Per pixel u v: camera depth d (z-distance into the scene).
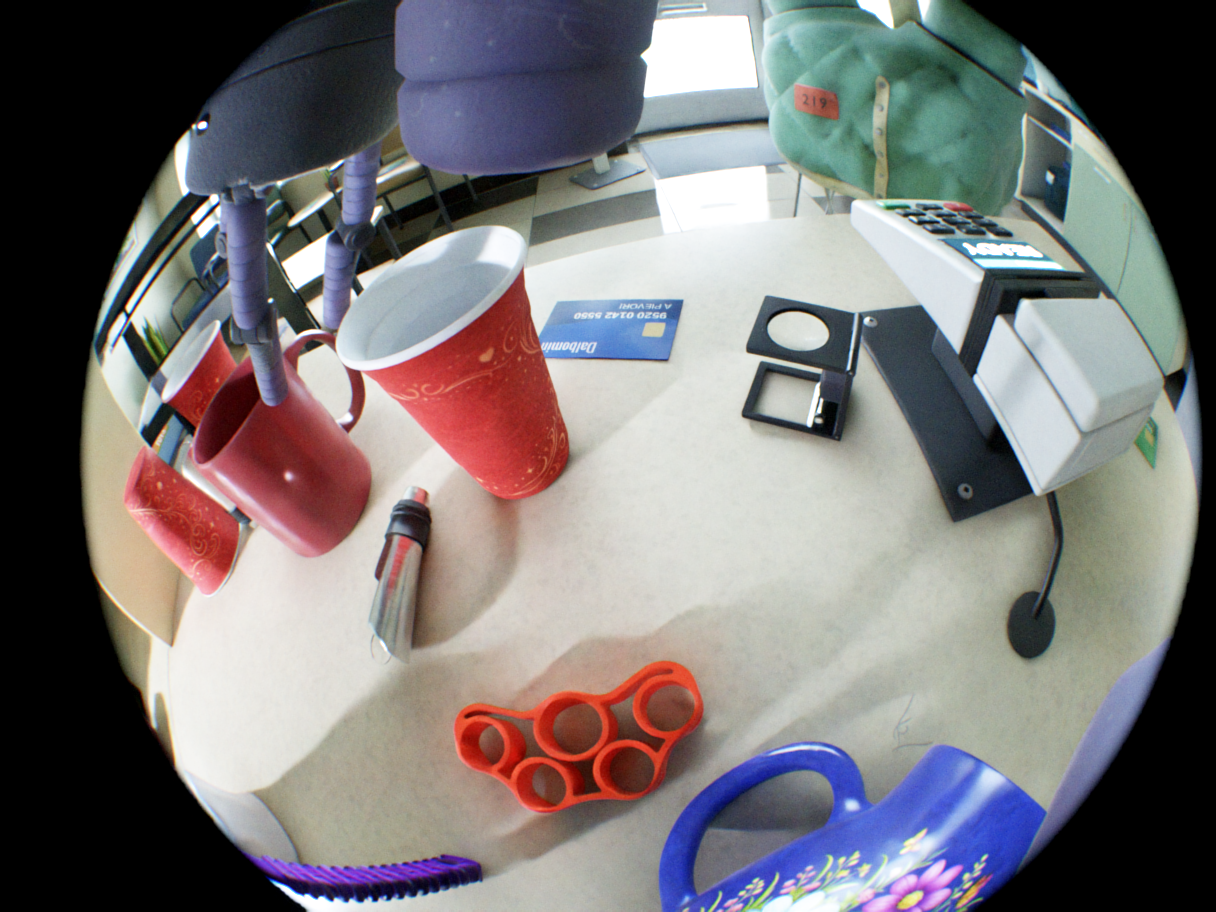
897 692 0.147
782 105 0.490
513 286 0.148
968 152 0.332
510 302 0.150
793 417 0.228
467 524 0.225
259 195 0.074
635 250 0.336
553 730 0.164
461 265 0.185
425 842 0.134
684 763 0.149
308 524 0.209
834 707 0.151
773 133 0.541
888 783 0.127
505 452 0.192
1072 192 1.090
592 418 0.249
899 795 0.085
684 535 0.203
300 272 1.412
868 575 0.177
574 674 0.176
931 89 0.296
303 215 1.818
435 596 0.205
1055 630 0.137
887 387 0.228
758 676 0.164
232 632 0.206
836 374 0.192
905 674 0.150
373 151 0.116
